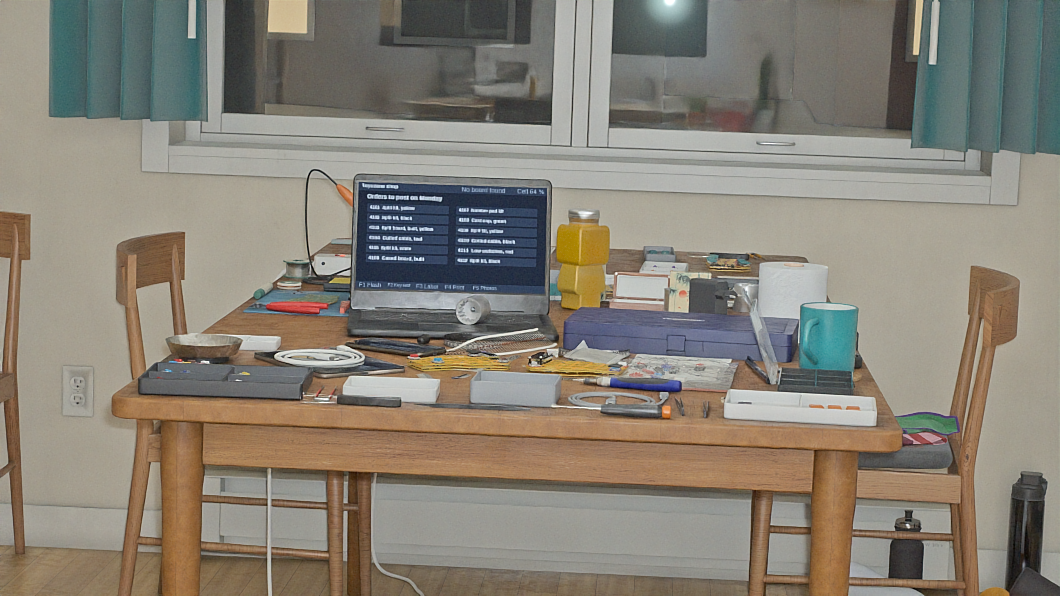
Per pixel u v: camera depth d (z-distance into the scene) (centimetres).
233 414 285.0
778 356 332.4
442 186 366.5
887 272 495.6
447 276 365.4
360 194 365.5
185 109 494.3
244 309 368.9
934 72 485.3
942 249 494.2
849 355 317.4
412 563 509.5
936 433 435.1
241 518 504.4
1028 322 495.1
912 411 499.2
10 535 514.3
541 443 293.2
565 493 499.6
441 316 359.3
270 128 516.5
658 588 496.0
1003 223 492.7
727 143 510.7
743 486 292.4
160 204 503.3
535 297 366.1
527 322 356.5
